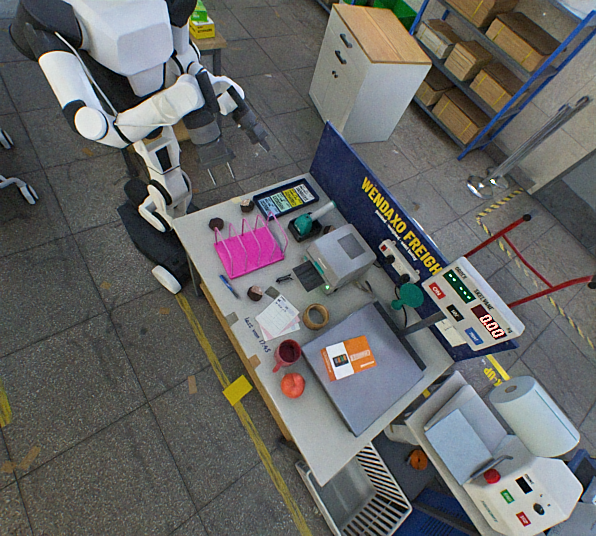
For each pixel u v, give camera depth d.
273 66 3.181
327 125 1.248
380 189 1.157
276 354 1.011
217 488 1.498
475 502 0.994
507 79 2.742
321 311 1.164
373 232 1.296
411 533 1.381
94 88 1.154
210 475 1.514
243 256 1.189
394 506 1.647
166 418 1.576
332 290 1.164
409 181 2.882
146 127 0.788
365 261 1.139
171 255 1.775
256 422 1.668
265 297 1.154
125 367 1.634
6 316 1.607
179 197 1.487
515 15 2.571
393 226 1.184
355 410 0.971
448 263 1.053
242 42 3.240
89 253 1.859
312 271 1.174
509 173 3.332
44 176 2.013
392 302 1.236
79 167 2.105
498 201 3.076
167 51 0.958
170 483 1.463
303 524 1.515
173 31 1.061
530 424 0.851
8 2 2.660
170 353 1.718
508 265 2.696
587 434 2.129
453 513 1.334
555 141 2.899
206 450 1.556
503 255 2.738
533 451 0.871
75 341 1.632
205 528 1.421
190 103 0.751
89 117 0.742
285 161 2.607
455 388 1.175
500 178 3.197
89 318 1.699
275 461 1.607
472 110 3.035
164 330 1.765
